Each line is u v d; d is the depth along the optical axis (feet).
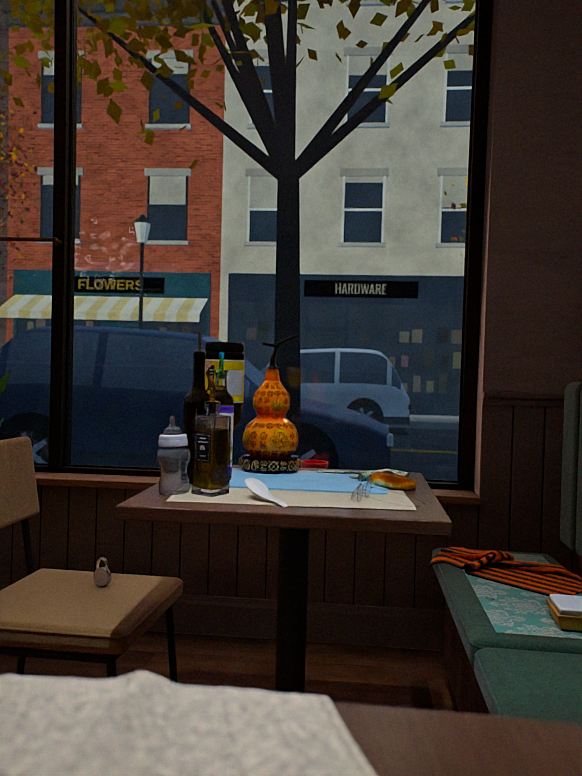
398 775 1.565
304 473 6.003
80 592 5.699
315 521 4.372
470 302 8.885
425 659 8.294
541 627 5.201
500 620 5.316
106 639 4.886
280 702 1.836
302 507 4.586
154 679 1.853
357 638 8.666
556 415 8.430
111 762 1.475
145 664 7.937
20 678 1.953
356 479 5.746
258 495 4.739
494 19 8.649
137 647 8.408
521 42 8.385
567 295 8.387
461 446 8.973
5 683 1.921
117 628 4.940
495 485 8.514
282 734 1.674
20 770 1.521
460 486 8.948
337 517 4.358
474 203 8.857
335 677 7.731
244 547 8.840
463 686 6.243
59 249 9.410
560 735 1.766
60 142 9.378
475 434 8.926
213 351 5.840
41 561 9.109
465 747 1.691
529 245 8.419
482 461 8.524
